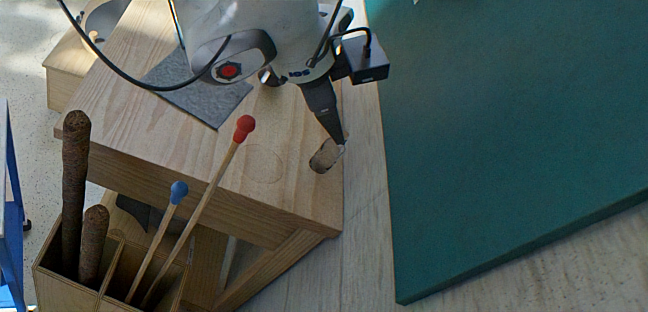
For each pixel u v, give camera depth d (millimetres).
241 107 819
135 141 768
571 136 276
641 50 241
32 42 2284
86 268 853
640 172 221
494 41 394
